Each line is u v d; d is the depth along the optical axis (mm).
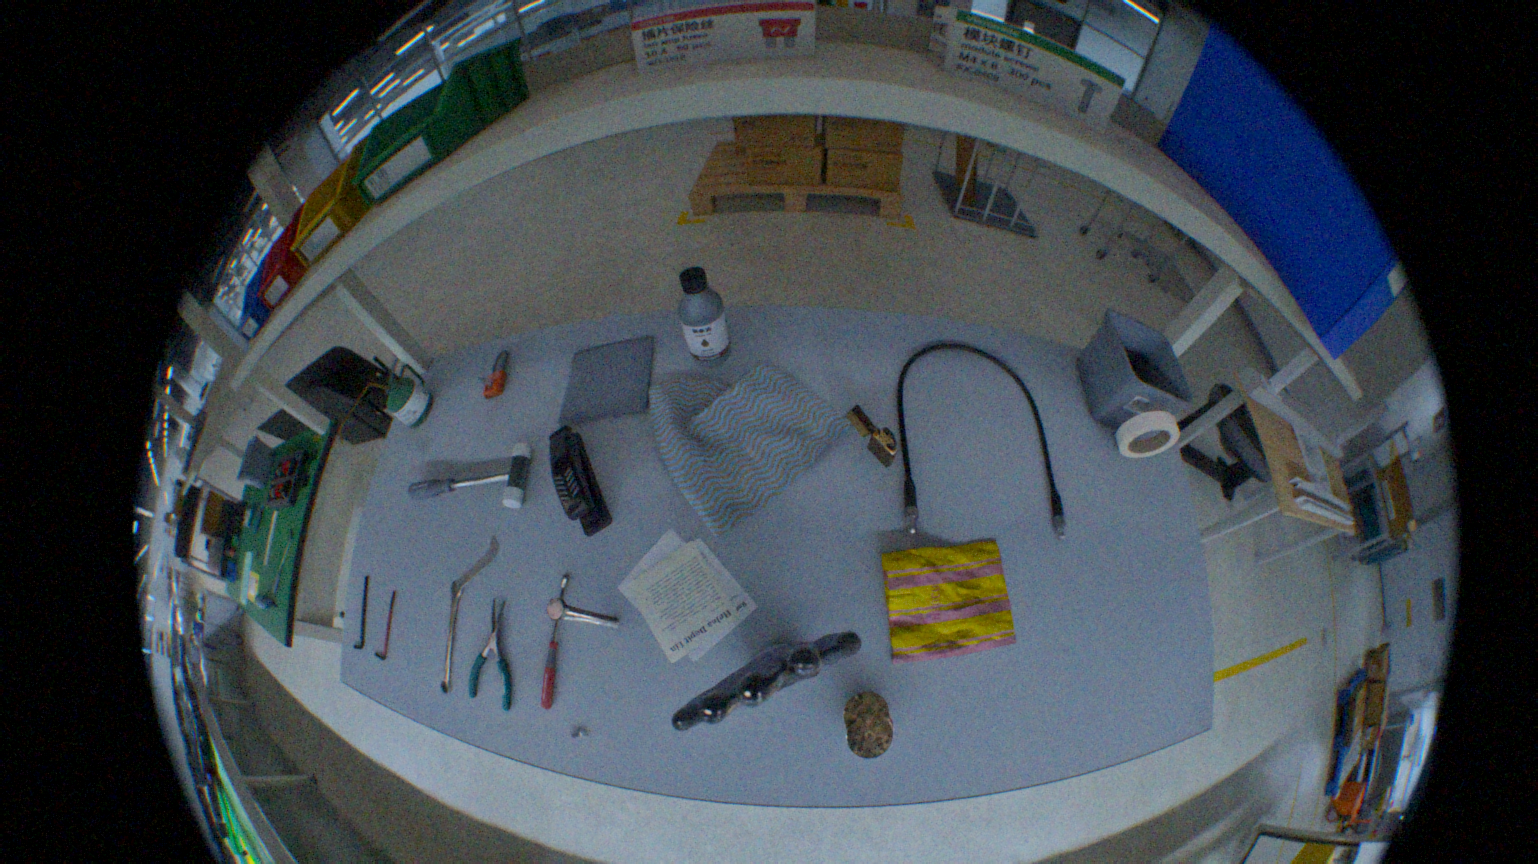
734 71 103
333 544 610
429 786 993
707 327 465
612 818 1031
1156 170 108
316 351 1846
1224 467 1381
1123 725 407
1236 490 1385
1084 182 2346
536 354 564
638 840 1014
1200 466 1377
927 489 495
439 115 75
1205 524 1323
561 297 1631
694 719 237
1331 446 608
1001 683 430
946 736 415
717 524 472
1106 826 989
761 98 108
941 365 551
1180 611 449
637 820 1035
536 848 973
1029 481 501
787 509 487
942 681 432
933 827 1036
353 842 798
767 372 528
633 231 1779
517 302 1647
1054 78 96
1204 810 941
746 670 288
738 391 501
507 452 511
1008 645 443
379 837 857
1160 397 413
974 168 1547
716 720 205
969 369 551
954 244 1748
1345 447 1113
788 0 81
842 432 506
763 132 1349
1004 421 527
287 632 392
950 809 1052
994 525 483
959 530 481
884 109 111
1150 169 104
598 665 433
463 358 574
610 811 1038
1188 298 1874
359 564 458
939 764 406
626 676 431
